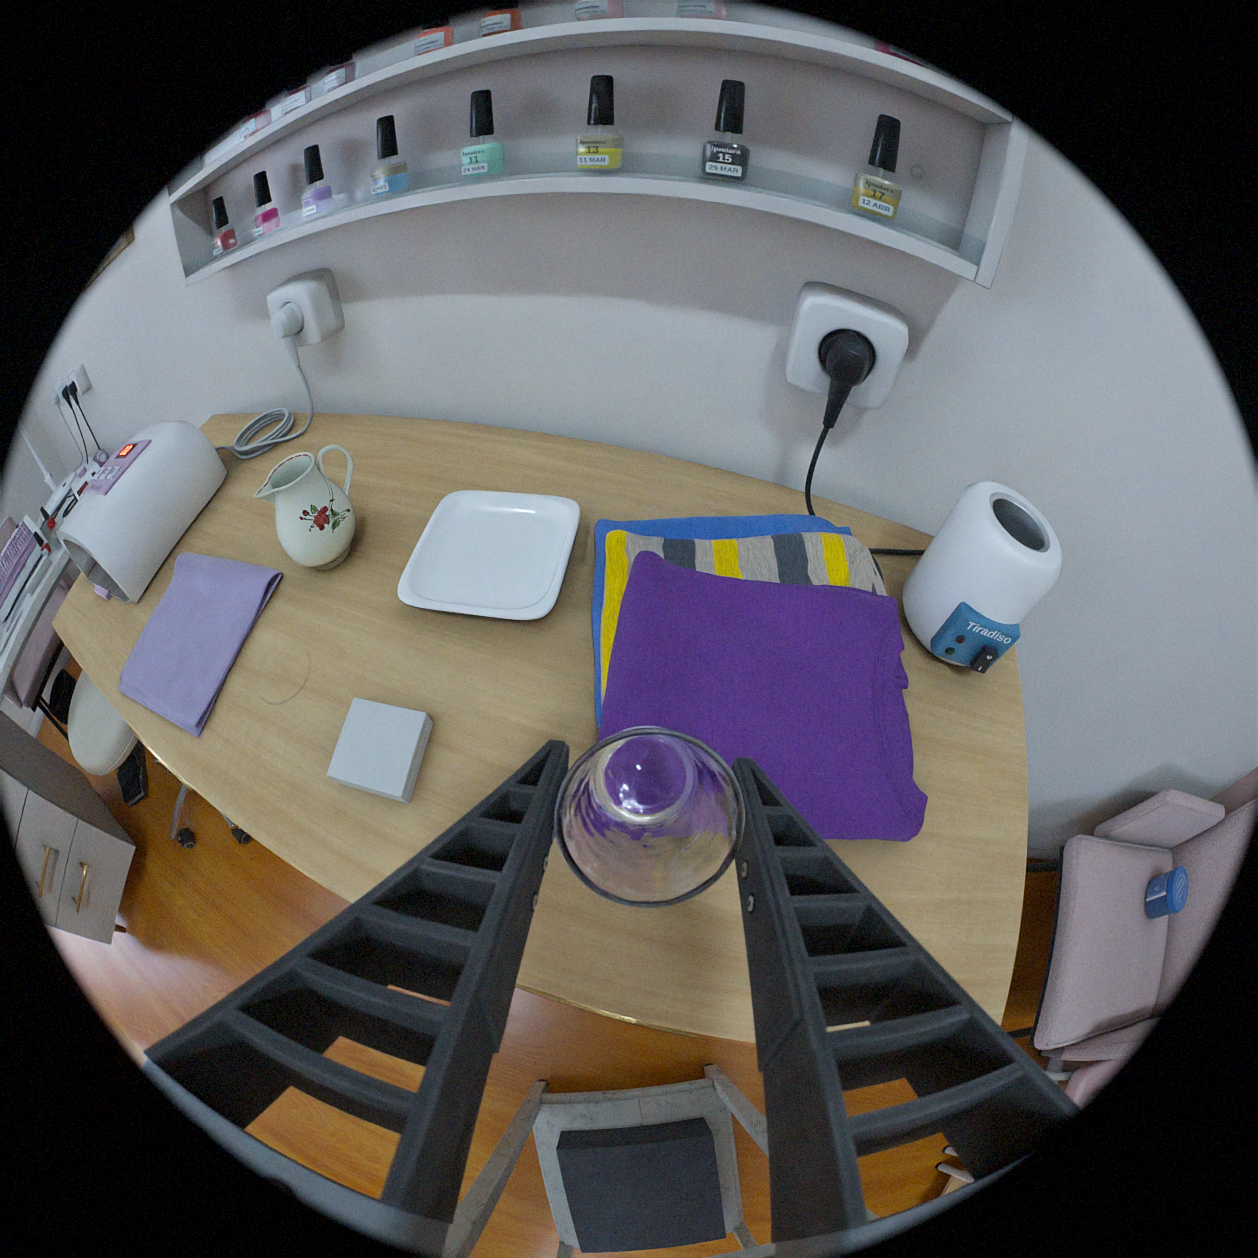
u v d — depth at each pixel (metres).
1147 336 0.154
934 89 0.088
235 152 0.146
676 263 0.286
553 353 0.378
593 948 0.219
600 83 0.151
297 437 0.446
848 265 0.247
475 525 0.355
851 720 0.268
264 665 0.294
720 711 0.260
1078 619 0.397
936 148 0.141
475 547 0.344
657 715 0.251
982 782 0.267
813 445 0.380
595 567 0.333
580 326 0.350
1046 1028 0.424
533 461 0.410
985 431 0.303
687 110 0.176
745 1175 0.596
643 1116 0.611
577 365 0.383
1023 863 0.234
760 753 0.248
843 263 0.247
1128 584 0.329
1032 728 0.574
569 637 0.316
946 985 0.050
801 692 0.272
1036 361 0.235
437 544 0.341
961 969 0.202
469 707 0.287
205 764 0.250
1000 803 0.258
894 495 0.389
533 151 0.219
